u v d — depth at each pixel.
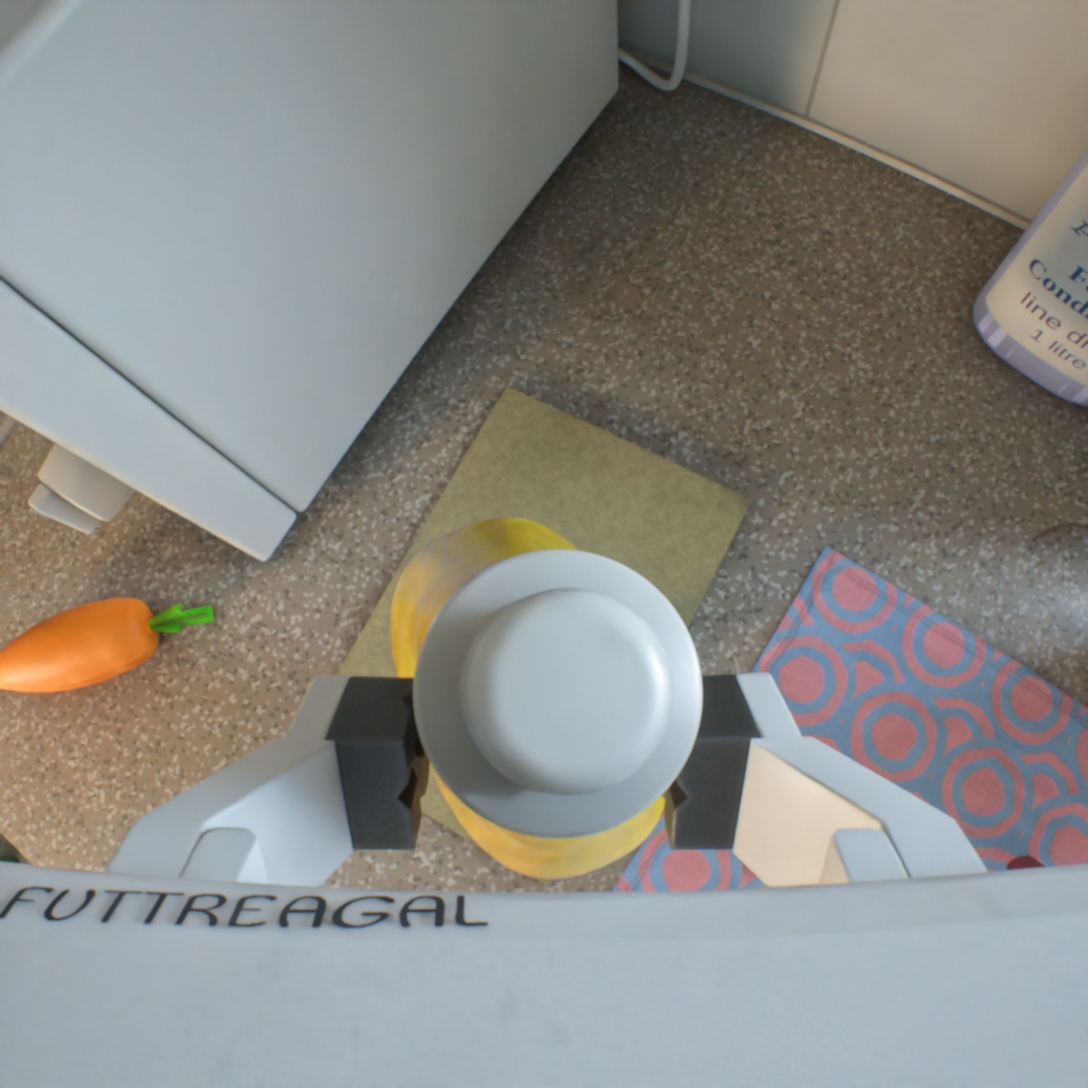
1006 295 0.348
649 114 0.448
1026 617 0.349
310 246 0.286
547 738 0.063
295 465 0.363
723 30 0.406
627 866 0.347
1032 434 0.370
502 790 0.076
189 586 0.409
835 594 0.364
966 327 0.388
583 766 0.063
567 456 0.394
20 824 0.389
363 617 0.392
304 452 0.364
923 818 0.071
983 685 0.343
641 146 0.442
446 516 0.395
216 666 0.396
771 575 0.371
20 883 0.056
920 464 0.374
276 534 0.383
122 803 0.384
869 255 0.406
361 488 0.409
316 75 0.238
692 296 0.413
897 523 0.368
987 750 0.336
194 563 0.412
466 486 0.397
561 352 0.414
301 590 0.400
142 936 0.051
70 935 0.051
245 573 0.406
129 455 0.263
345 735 0.090
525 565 0.081
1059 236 0.299
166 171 0.210
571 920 0.054
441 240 0.366
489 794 0.076
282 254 0.275
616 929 0.053
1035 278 0.324
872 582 0.362
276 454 0.344
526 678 0.064
